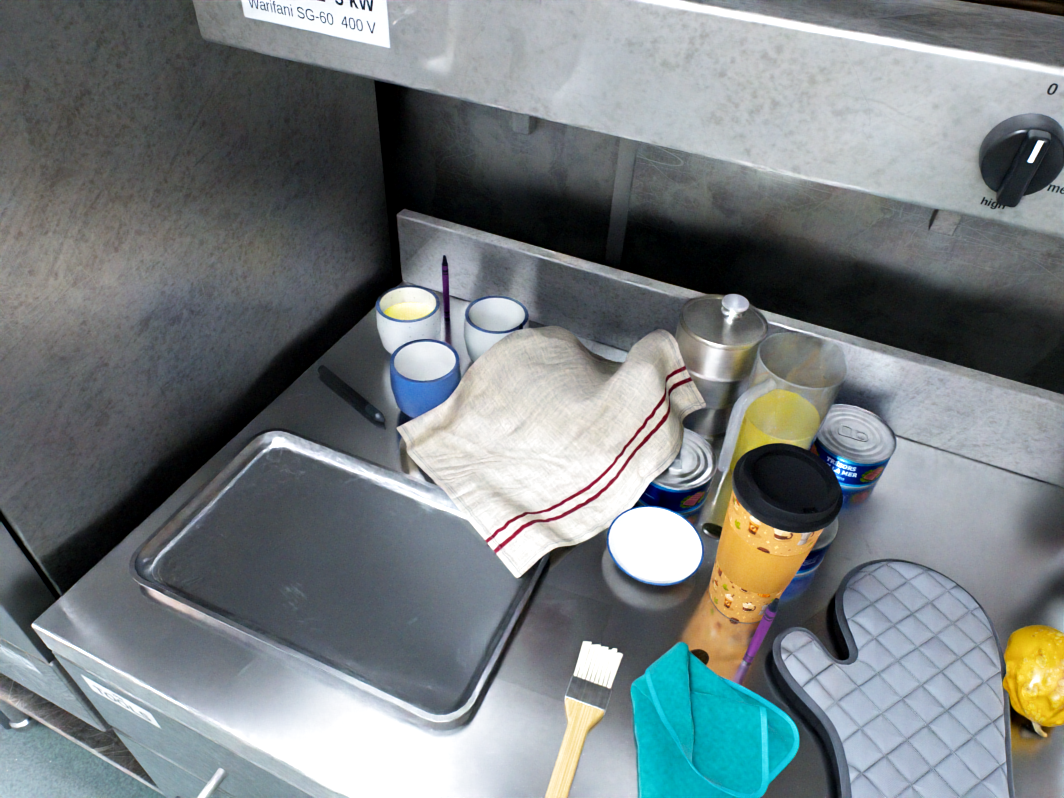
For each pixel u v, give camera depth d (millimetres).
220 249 722
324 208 850
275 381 870
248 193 733
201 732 600
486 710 587
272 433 778
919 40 341
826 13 365
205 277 716
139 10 567
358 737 568
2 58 490
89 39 538
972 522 750
